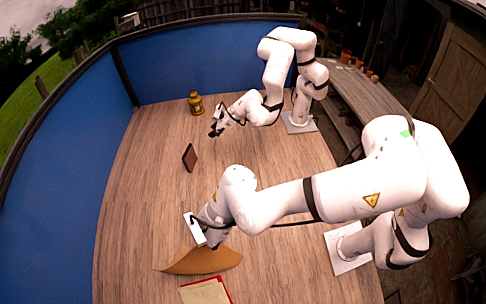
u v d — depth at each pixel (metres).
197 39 0.962
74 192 0.514
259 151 0.937
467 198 0.110
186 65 1.082
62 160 0.468
